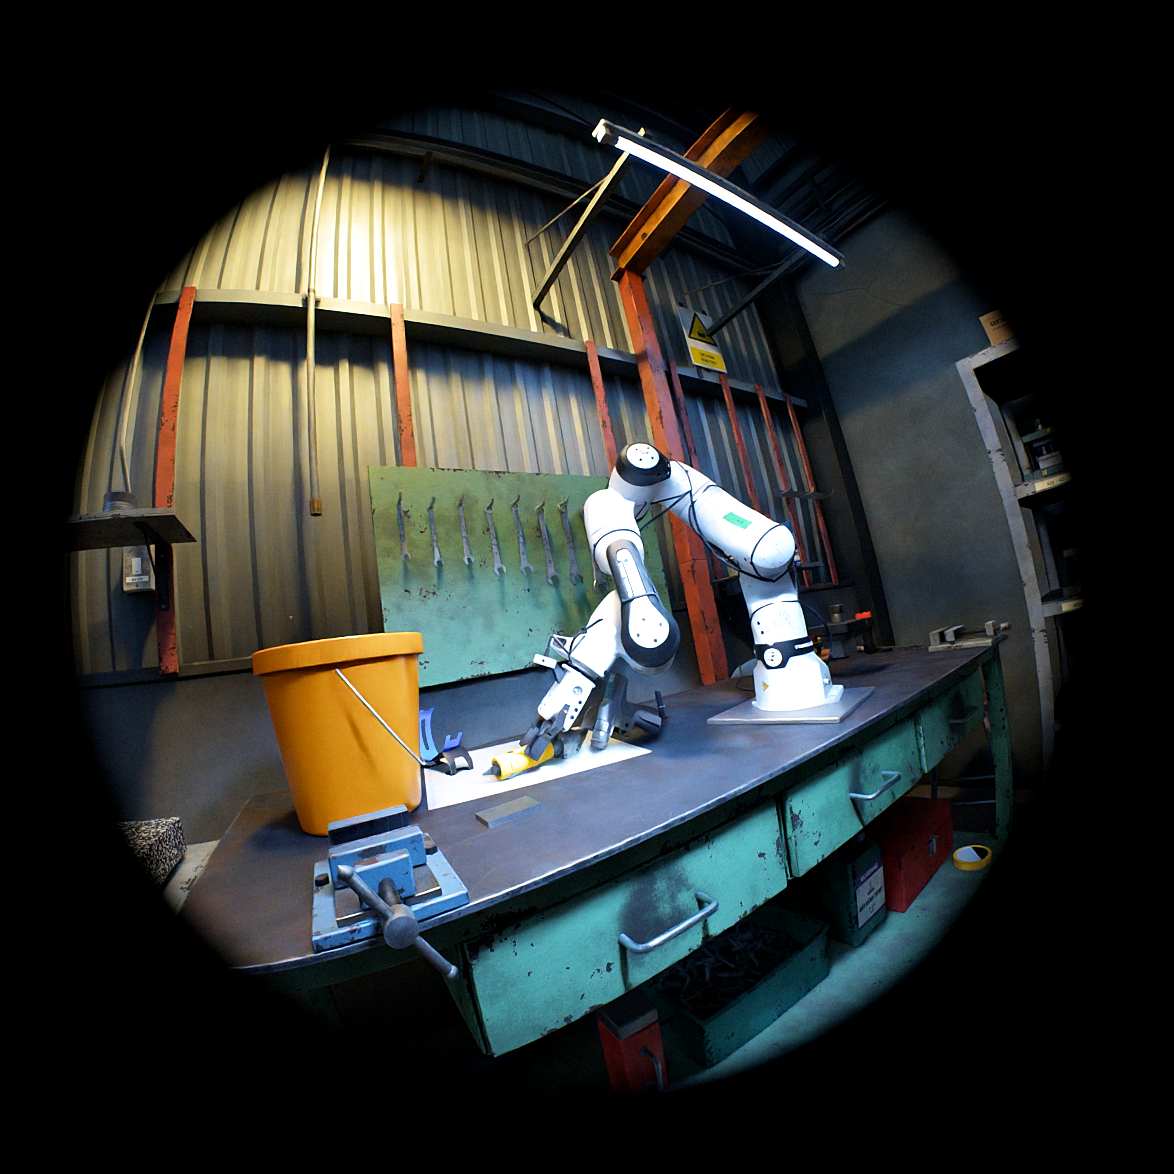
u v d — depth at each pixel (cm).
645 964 47.2
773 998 79.6
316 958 30.6
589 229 202.8
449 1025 103.2
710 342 211.4
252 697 99.4
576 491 151.3
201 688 94.4
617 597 85.9
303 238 133.8
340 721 59.1
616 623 83.7
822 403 234.2
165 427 97.3
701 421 214.3
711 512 95.5
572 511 149.0
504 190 183.9
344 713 59.4
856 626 113.1
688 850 53.0
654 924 48.8
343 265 139.5
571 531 147.3
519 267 178.5
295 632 119.2
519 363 166.9
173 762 88.4
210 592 108.5
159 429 105.8
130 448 101.9
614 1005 68.2
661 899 49.9
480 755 100.3
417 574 120.5
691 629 169.8
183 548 107.3
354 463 131.1
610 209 191.8
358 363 138.1
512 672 132.2
